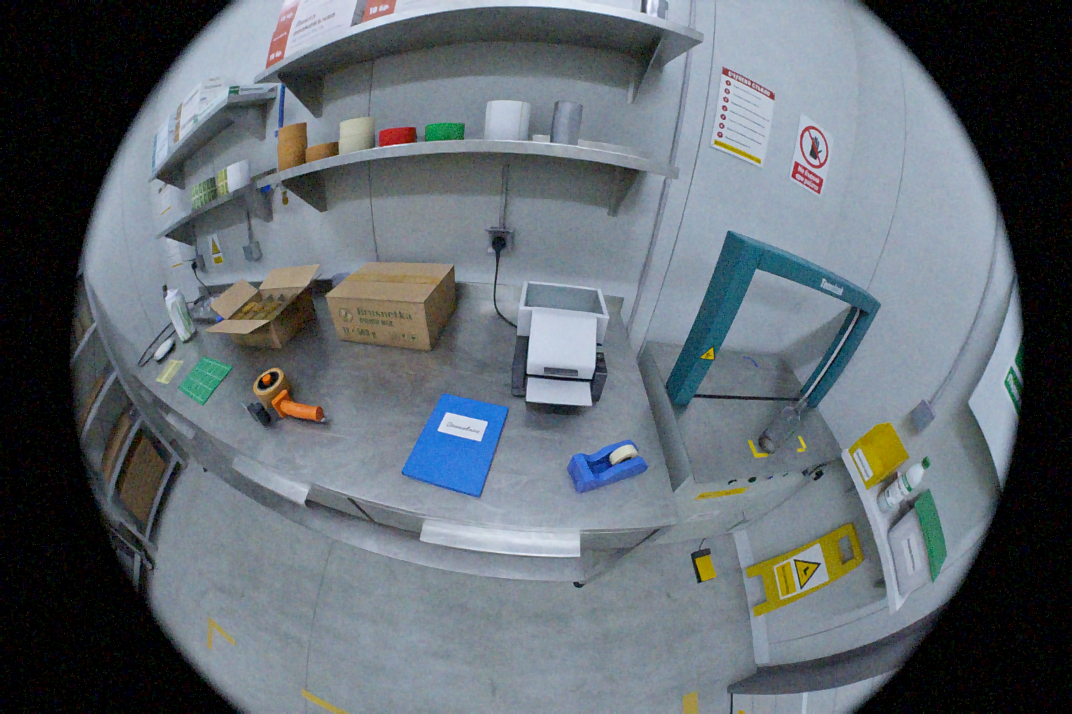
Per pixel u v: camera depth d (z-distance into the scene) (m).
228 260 0.827
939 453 0.228
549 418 0.628
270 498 0.848
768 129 0.566
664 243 0.870
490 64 0.529
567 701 0.551
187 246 0.705
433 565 0.856
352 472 0.456
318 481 0.420
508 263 0.933
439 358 0.739
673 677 0.605
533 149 0.518
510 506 0.463
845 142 0.488
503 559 0.921
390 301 0.661
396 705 0.407
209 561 0.496
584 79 0.562
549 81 0.569
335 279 0.886
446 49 0.482
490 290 0.974
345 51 0.338
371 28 0.267
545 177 0.757
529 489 0.493
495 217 0.835
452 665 0.643
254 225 0.752
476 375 0.706
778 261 0.511
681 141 0.656
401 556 0.855
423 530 0.465
